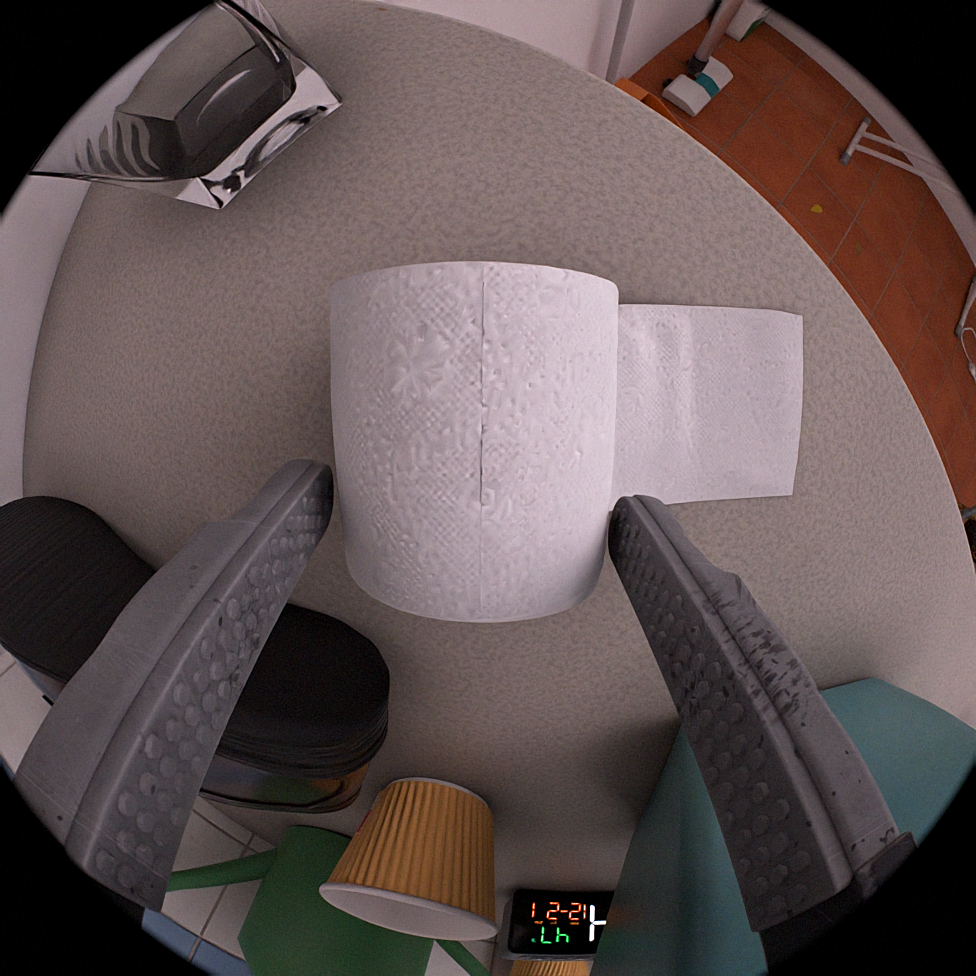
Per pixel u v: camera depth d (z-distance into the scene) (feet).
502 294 0.211
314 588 0.543
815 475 0.417
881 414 0.378
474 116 0.342
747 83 2.067
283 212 0.395
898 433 0.379
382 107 0.344
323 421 0.469
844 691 0.469
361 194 0.383
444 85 0.329
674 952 0.171
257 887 0.768
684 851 0.287
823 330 0.364
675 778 0.438
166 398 0.486
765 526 0.444
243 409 0.477
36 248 0.356
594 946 0.609
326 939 0.494
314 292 0.424
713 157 0.323
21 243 0.307
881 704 0.394
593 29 1.272
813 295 0.354
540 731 0.579
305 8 0.272
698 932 0.175
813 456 0.410
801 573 0.456
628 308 0.382
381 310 0.223
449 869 0.461
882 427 0.382
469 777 0.637
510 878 0.792
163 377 0.477
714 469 0.431
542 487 0.252
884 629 0.465
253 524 0.220
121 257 0.424
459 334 0.217
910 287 2.399
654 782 0.603
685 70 2.159
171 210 0.398
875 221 2.278
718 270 0.367
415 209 0.385
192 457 0.508
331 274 0.416
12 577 0.351
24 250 0.326
